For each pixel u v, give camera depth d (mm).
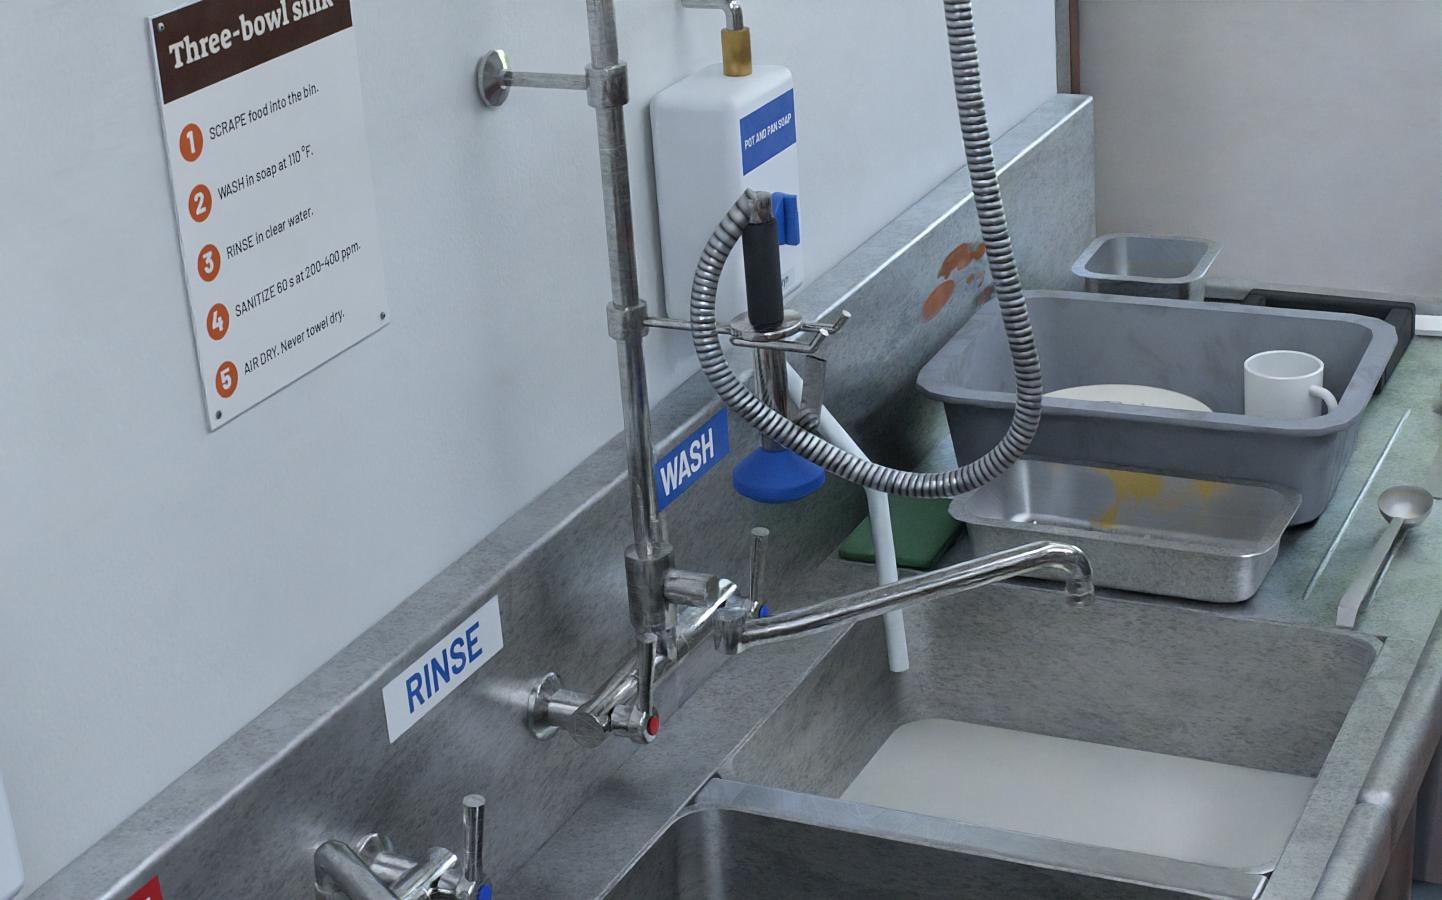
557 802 1981
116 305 1498
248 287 1612
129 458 1526
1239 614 2266
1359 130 4066
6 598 1434
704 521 2174
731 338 1832
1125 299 2712
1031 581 2359
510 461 1960
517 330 1947
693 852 2018
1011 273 1745
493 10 1859
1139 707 2343
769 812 1995
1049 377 2757
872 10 2528
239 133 1584
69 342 1462
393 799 1754
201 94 1543
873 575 2393
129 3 1475
